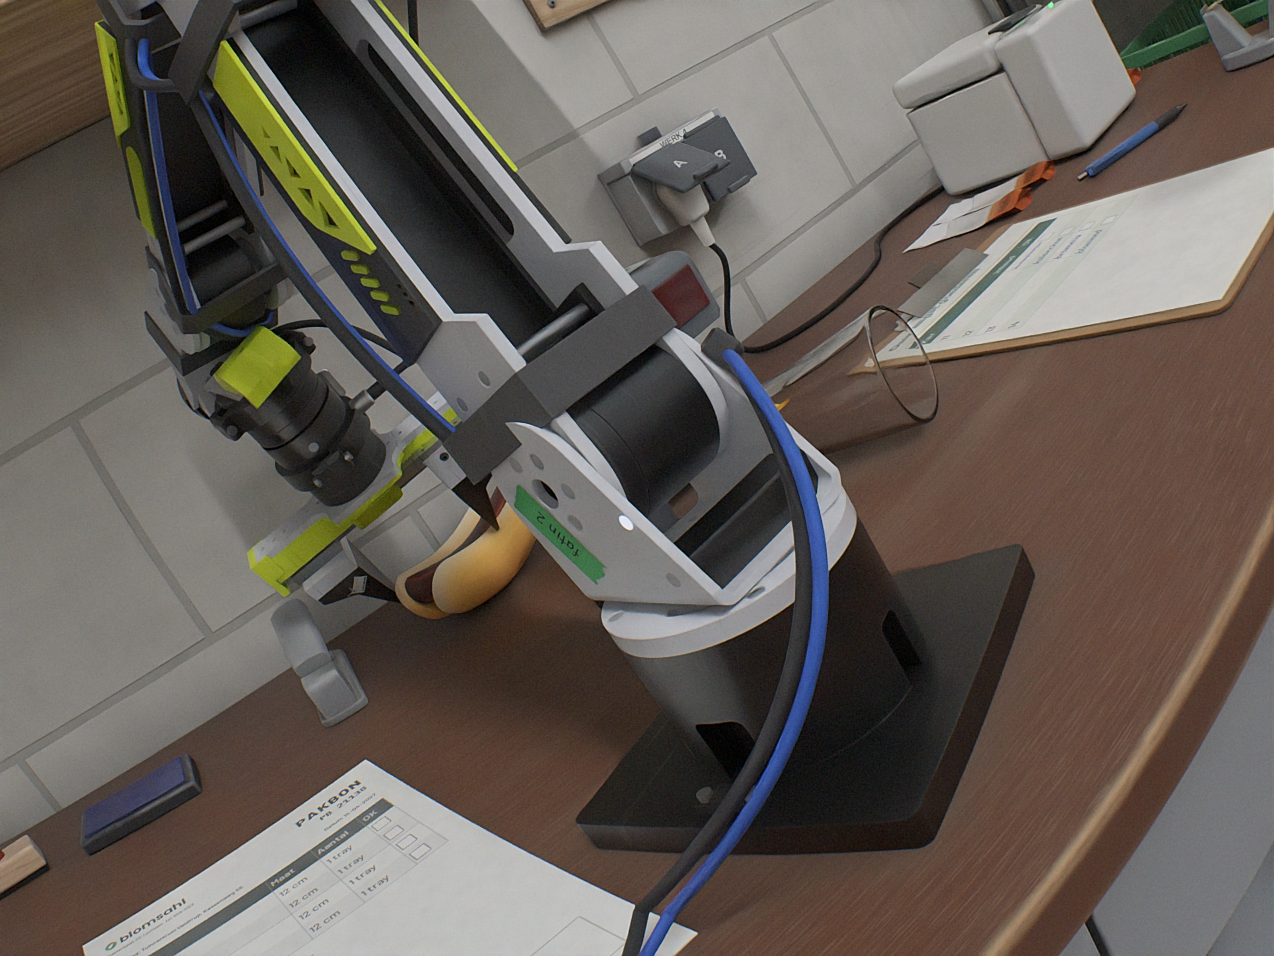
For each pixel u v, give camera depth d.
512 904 0.312
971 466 0.476
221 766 0.569
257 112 0.360
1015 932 0.193
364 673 0.633
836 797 0.273
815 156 1.111
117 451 0.708
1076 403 0.468
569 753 0.412
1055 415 0.470
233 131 0.542
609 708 0.437
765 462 0.342
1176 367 0.433
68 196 0.734
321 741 0.547
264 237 0.370
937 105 1.002
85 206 0.739
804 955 0.225
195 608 0.705
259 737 0.595
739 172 0.990
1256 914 0.487
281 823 0.454
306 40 0.413
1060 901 0.201
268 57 0.401
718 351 0.349
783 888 0.260
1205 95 0.825
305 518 0.612
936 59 1.031
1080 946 0.241
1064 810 0.227
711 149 0.980
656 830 0.304
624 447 0.321
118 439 0.711
